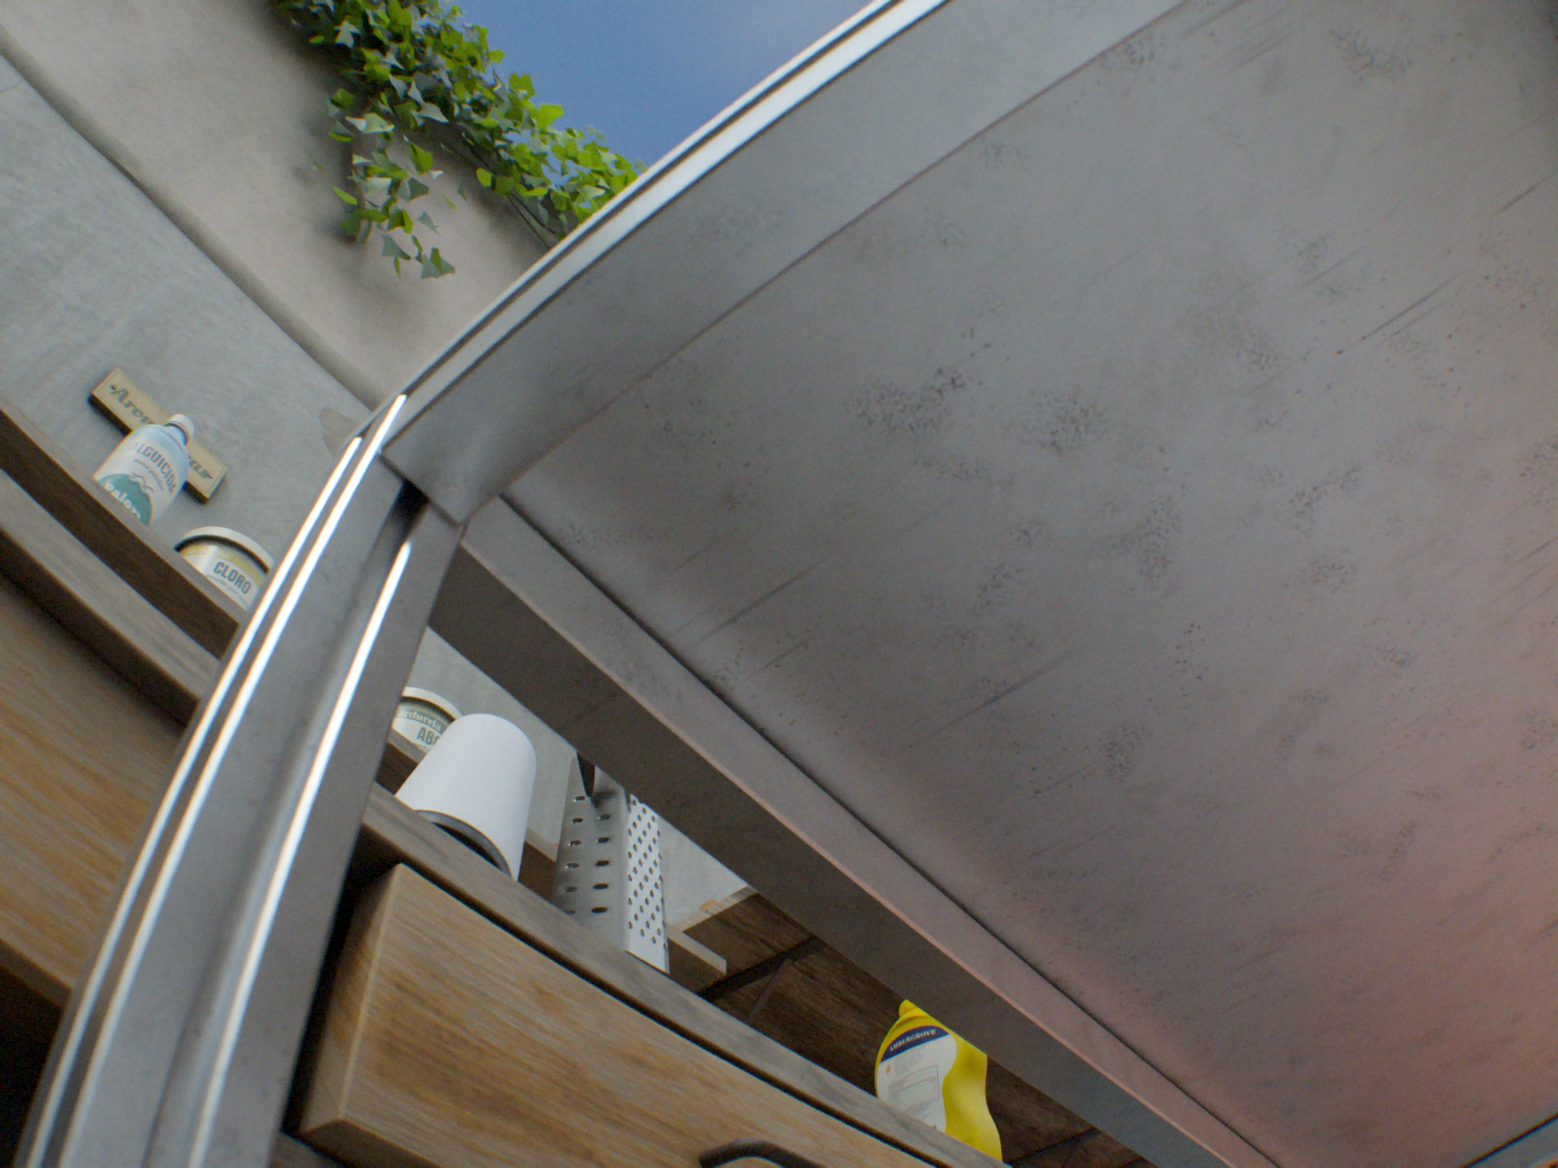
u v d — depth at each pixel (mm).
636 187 324
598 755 401
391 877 468
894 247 335
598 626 388
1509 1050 678
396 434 325
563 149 2539
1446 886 537
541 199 2615
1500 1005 631
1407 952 573
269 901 213
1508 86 293
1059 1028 531
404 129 1982
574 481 380
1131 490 387
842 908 455
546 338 309
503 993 476
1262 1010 594
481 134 2302
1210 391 364
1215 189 322
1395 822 500
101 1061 157
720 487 383
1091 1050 551
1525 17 277
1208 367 359
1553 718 465
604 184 2579
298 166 1772
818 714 443
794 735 449
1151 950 547
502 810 586
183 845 200
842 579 406
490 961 481
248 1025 190
